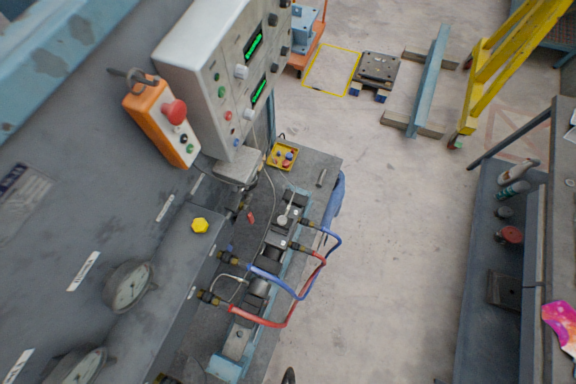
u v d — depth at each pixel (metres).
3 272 0.330
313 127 2.256
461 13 2.785
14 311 0.362
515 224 1.702
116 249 0.510
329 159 1.264
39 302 0.393
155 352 0.564
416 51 2.462
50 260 0.384
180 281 0.619
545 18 1.487
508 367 1.408
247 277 1.062
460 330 1.488
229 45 0.465
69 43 0.295
